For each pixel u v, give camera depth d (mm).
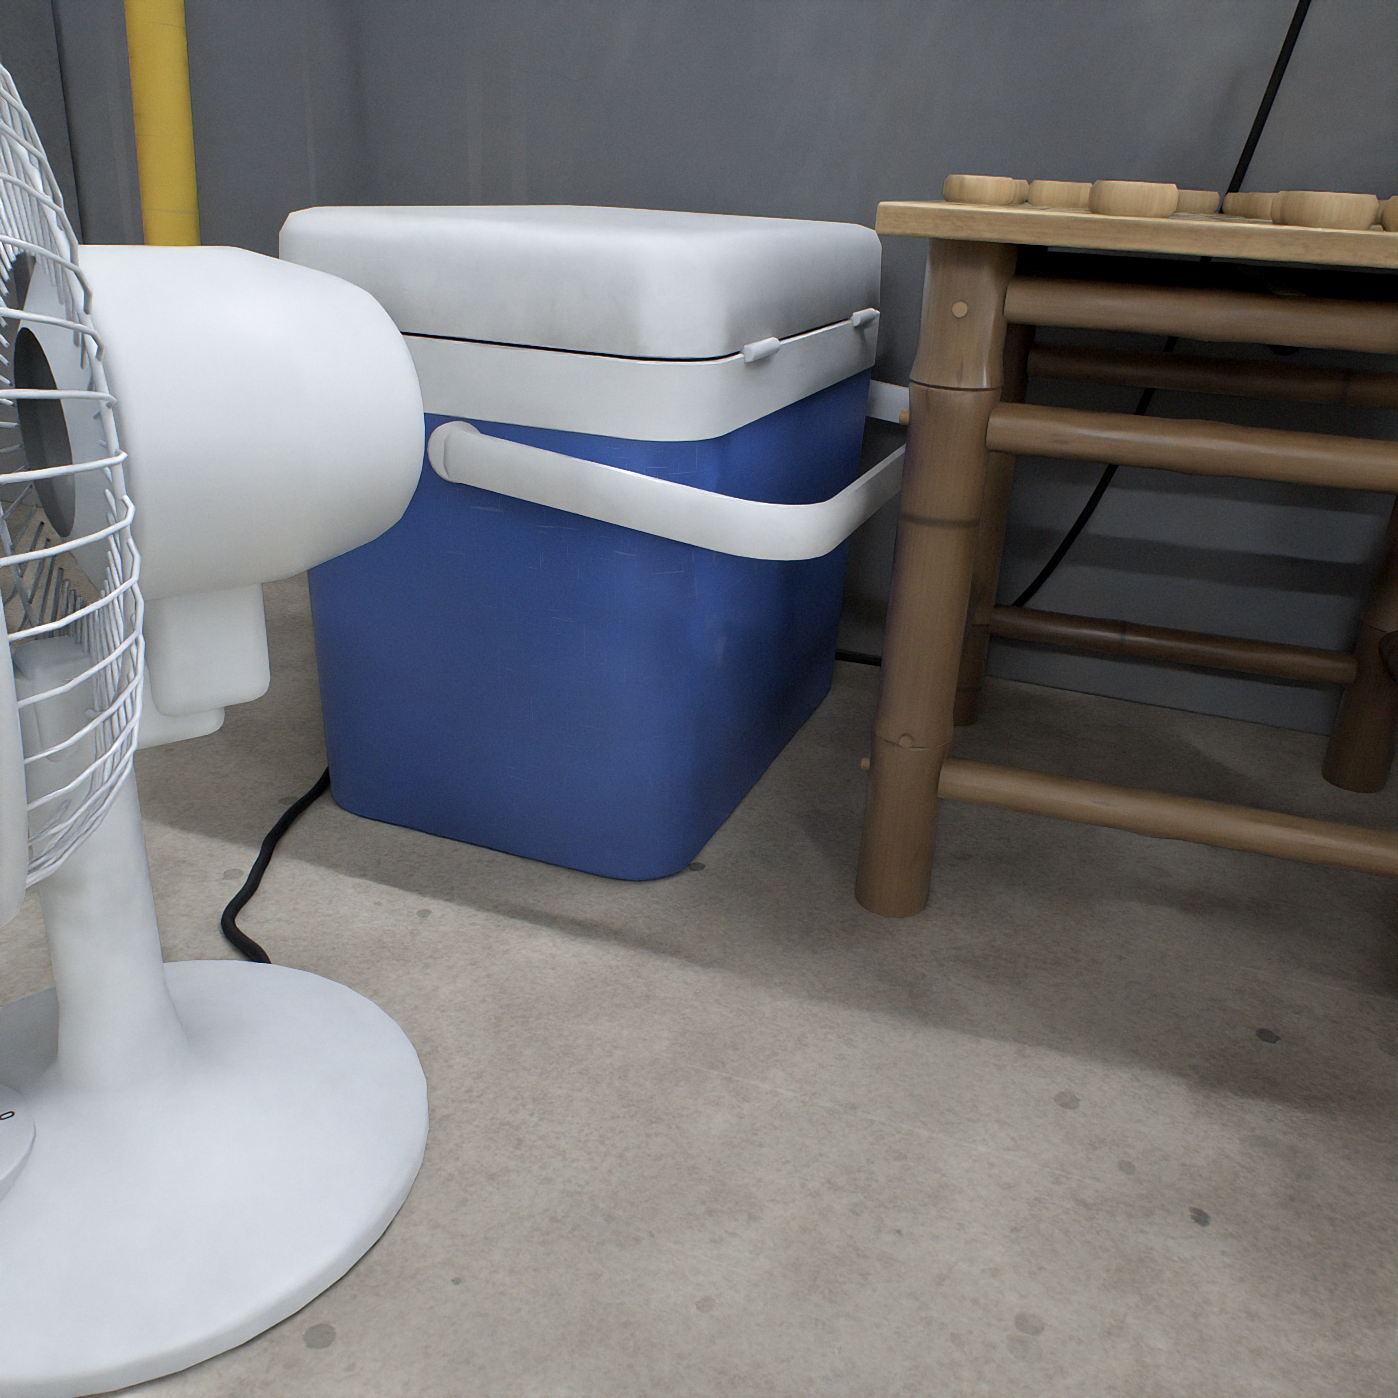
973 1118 507
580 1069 522
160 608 384
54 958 417
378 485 390
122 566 313
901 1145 490
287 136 1019
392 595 642
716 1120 498
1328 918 664
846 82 854
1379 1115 521
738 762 724
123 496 304
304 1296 403
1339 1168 491
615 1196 459
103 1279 388
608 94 914
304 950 589
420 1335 400
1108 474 854
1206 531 870
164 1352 376
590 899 643
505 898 640
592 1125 492
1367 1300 433
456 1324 405
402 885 646
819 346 700
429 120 971
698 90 890
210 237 1079
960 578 574
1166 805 589
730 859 688
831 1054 539
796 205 894
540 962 590
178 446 341
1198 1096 526
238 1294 392
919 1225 453
